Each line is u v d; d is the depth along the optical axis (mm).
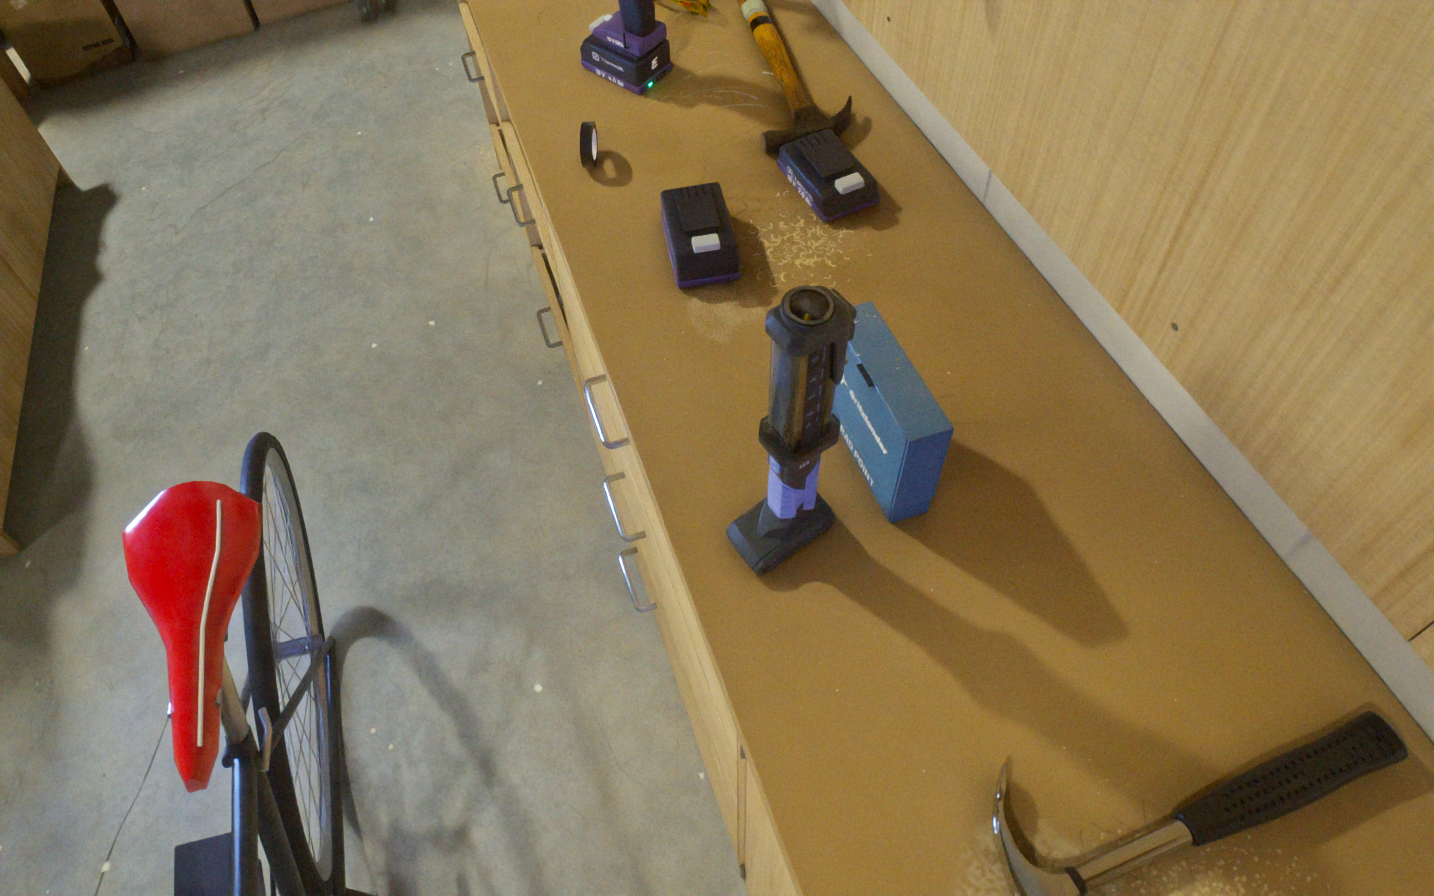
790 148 1216
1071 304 1025
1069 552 862
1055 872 696
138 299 2594
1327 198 662
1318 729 740
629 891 1495
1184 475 888
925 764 776
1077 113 898
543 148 1359
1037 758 764
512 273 2397
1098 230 916
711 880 1484
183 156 2979
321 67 3156
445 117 2858
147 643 1927
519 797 1613
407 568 1927
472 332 2297
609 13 1544
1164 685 780
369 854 1599
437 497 2021
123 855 1672
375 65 3104
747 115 1324
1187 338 838
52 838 1713
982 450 941
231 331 2450
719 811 1543
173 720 849
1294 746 736
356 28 3270
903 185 1186
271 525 2053
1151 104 801
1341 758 704
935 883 724
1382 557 701
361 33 3244
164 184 2905
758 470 973
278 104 3065
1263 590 812
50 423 2362
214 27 3341
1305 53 647
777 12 1463
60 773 1787
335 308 2434
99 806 1734
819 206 1165
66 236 2831
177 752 826
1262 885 686
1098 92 861
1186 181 787
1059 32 890
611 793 1590
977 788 758
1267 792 699
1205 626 802
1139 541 857
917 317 1057
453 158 2728
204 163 2935
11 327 2372
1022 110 982
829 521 895
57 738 1833
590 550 1878
